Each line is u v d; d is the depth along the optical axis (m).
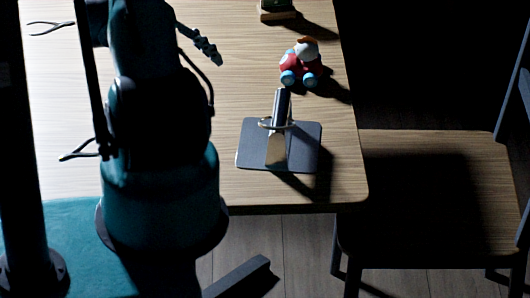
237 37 2.574
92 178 2.210
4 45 1.249
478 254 2.416
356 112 3.537
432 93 3.600
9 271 1.443
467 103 3.554
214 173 1.471
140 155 1.411
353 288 2.509
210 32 2.592
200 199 1.457
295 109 2.365
